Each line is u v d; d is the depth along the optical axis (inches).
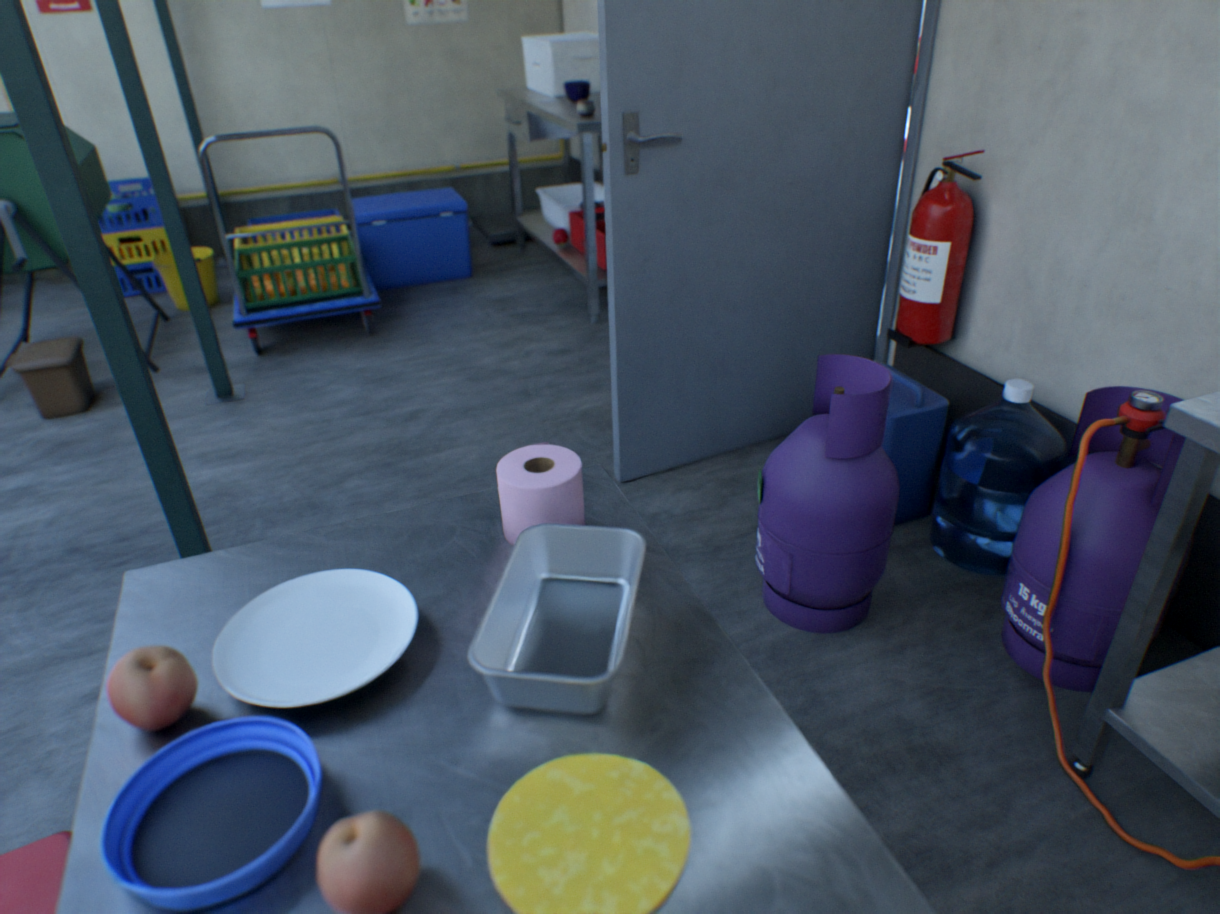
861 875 26.91
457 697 34.15
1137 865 57.55
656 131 83.42
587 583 40.08
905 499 91.24
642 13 77.55
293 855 28.25
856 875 26.92
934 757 65.88
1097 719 60.60
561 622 37.77
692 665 35.23
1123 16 70.15
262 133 124.58
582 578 40.22
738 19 81.91
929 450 88.92
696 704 33.37
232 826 29.04
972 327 93.93
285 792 30.27
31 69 58.27
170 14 164.96
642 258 89.23
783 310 101.01
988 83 84.71
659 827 28.38
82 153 129.40
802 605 77.85
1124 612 56.42
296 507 100.40
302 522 97.58
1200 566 73.28
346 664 35.69
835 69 89.19
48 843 41.98
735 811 29.11
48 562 92.56
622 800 29.35
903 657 75.38
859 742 67.40
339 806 29.86
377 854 24.95
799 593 76.05
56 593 87.76
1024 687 71.80
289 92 183.70
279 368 136.54
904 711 70.00
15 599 87.14
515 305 158.22
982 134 86.81
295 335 148.95
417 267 168.40
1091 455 67.43
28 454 114.29
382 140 194.97
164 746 32.50
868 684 72.73
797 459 72.35
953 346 97.41
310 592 39.56
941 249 88.70
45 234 123.34
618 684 34.45
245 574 41.74
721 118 85.91
